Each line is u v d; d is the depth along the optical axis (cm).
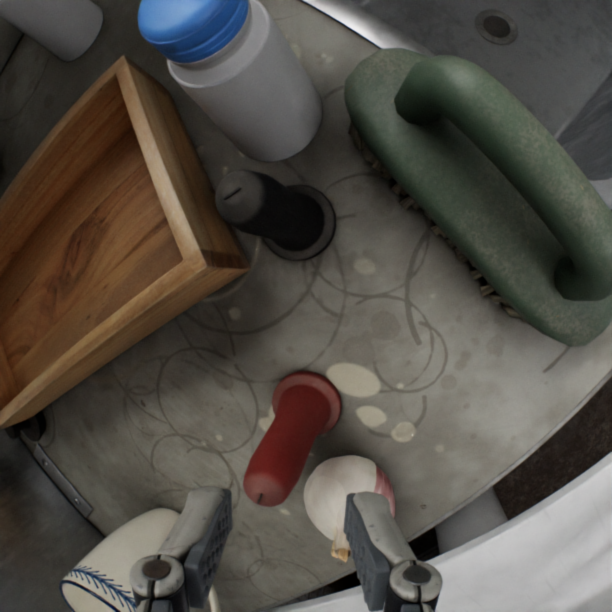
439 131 12.2
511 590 22.0
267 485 10.9
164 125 15.2
